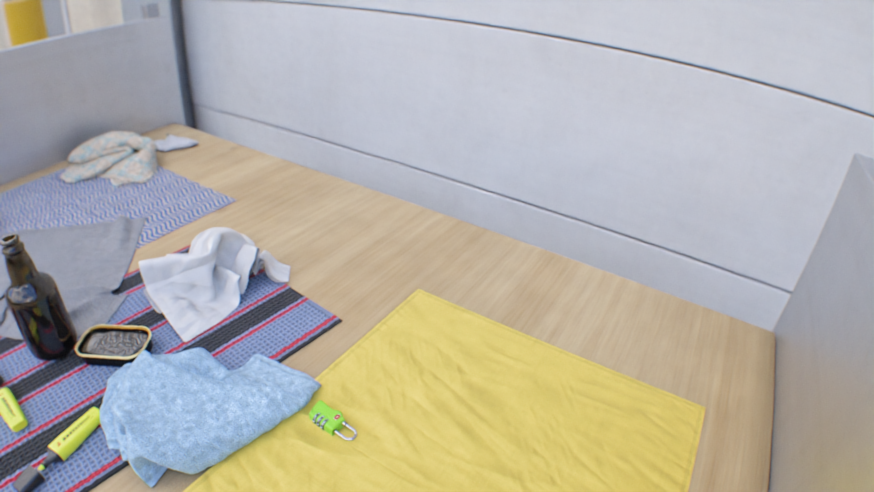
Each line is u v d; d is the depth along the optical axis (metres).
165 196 1.026
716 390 0.642
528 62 1.216
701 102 1.036
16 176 1.072
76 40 1.096
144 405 0.503
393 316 0.746
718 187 1.092
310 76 1.621
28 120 1.057
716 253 1.158
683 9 0.972
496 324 0.744
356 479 0.510
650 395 0.633
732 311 1.193
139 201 1.001
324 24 1.498
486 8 1.209
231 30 1.732
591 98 1.171
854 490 0.317
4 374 0.563
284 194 1.064
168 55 1.346
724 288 1.182
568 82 1.184
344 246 0.903
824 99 0.889
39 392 0.549
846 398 0.402
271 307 0.740
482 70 1.292
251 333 0.688
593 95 1.165
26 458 0.467
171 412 0.510
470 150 1.419
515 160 1.356
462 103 1.367
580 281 0.853
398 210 1.031
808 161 0.956
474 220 1.517
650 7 1.007
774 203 1.033
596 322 0.761
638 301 0.812
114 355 0.600
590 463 0.541
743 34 0.927
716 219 1.125
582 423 0.591
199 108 2.040
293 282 0.801
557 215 1.360
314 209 1.014
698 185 1.117
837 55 0.839
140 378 0.527
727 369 0.678
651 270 1.274
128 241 0.861
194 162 1.189
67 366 0.594
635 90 1.106
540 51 1.187
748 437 0.571
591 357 0.693
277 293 0.769
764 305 1.139
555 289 0.829
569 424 0.589
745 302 1.164
